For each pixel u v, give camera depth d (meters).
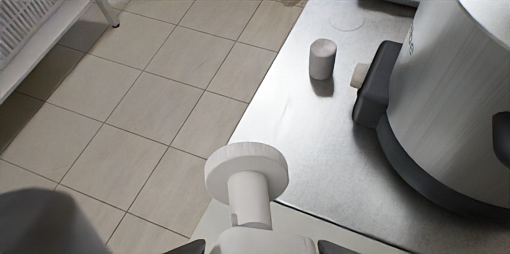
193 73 1.701
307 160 0.491
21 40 1.539
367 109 0.455
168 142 1.544
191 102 1.628
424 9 0.320
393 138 0.433
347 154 0.491
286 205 0.469
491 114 0.284
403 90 0.380
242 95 1.624
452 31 0.277
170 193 1.438
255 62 1.702
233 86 1.650
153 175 1.479
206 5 1.896
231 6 1.879
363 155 0.489
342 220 0.452
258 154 0.245
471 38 0.261
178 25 1.847
